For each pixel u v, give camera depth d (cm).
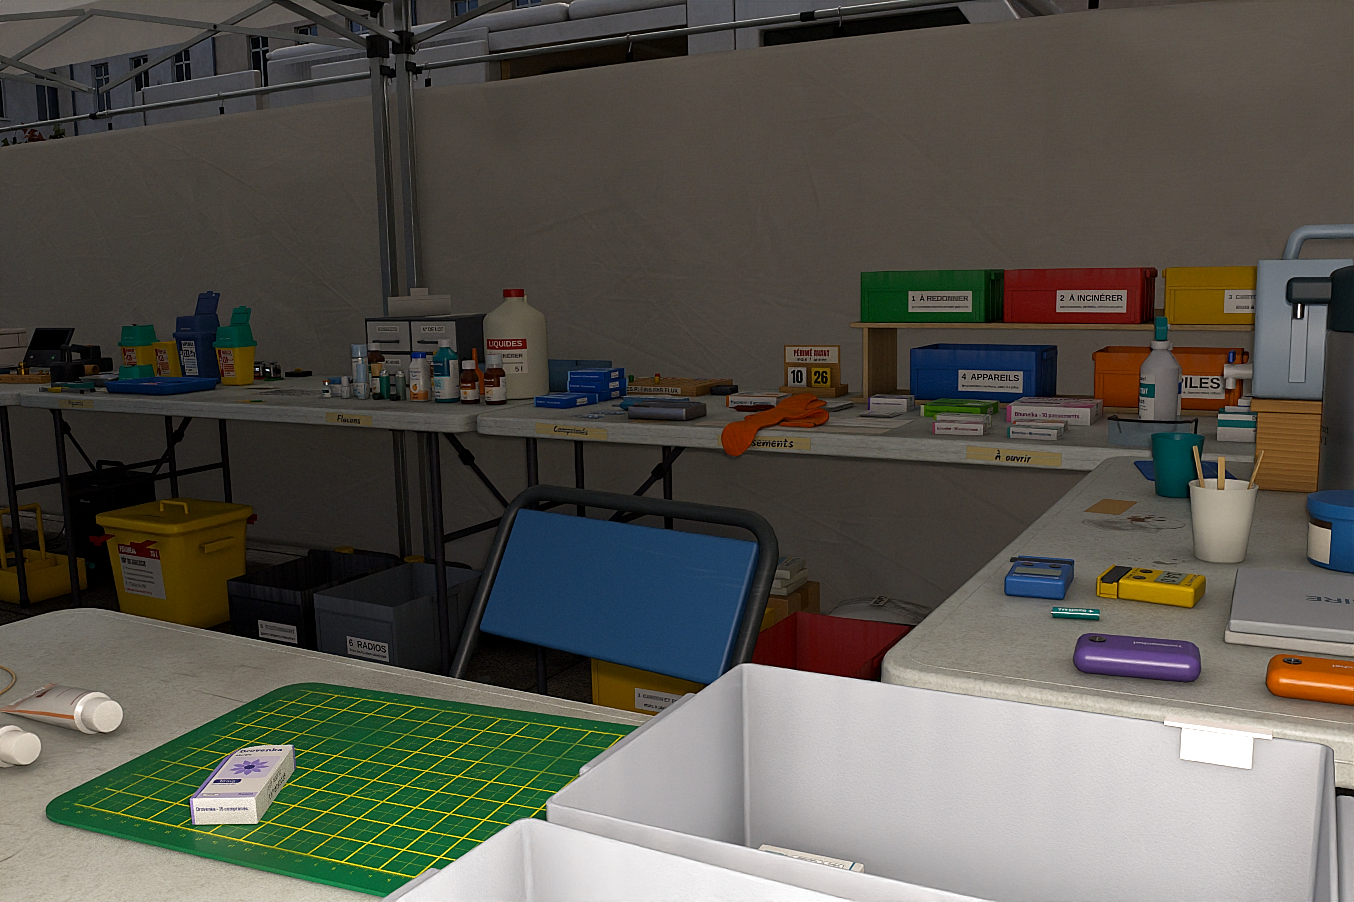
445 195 385.7
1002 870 61.6
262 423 444.8
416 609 317.2
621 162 353.1
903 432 238.6
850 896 43.8
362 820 74.1
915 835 63.6
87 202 476.7
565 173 362.8
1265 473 171.4
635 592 141.9
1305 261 165.6
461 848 70.3
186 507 371.3
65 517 375.6
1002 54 295.8
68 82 446.7
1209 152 278.5
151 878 67.9
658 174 347.9
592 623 143.6
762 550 134.1
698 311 348.1
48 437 510.9
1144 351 274.6
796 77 322.9
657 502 145.0
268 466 446.7
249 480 452.7
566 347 371.7
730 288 341.9
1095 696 93.2
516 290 316.2
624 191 354.0
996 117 298.8
